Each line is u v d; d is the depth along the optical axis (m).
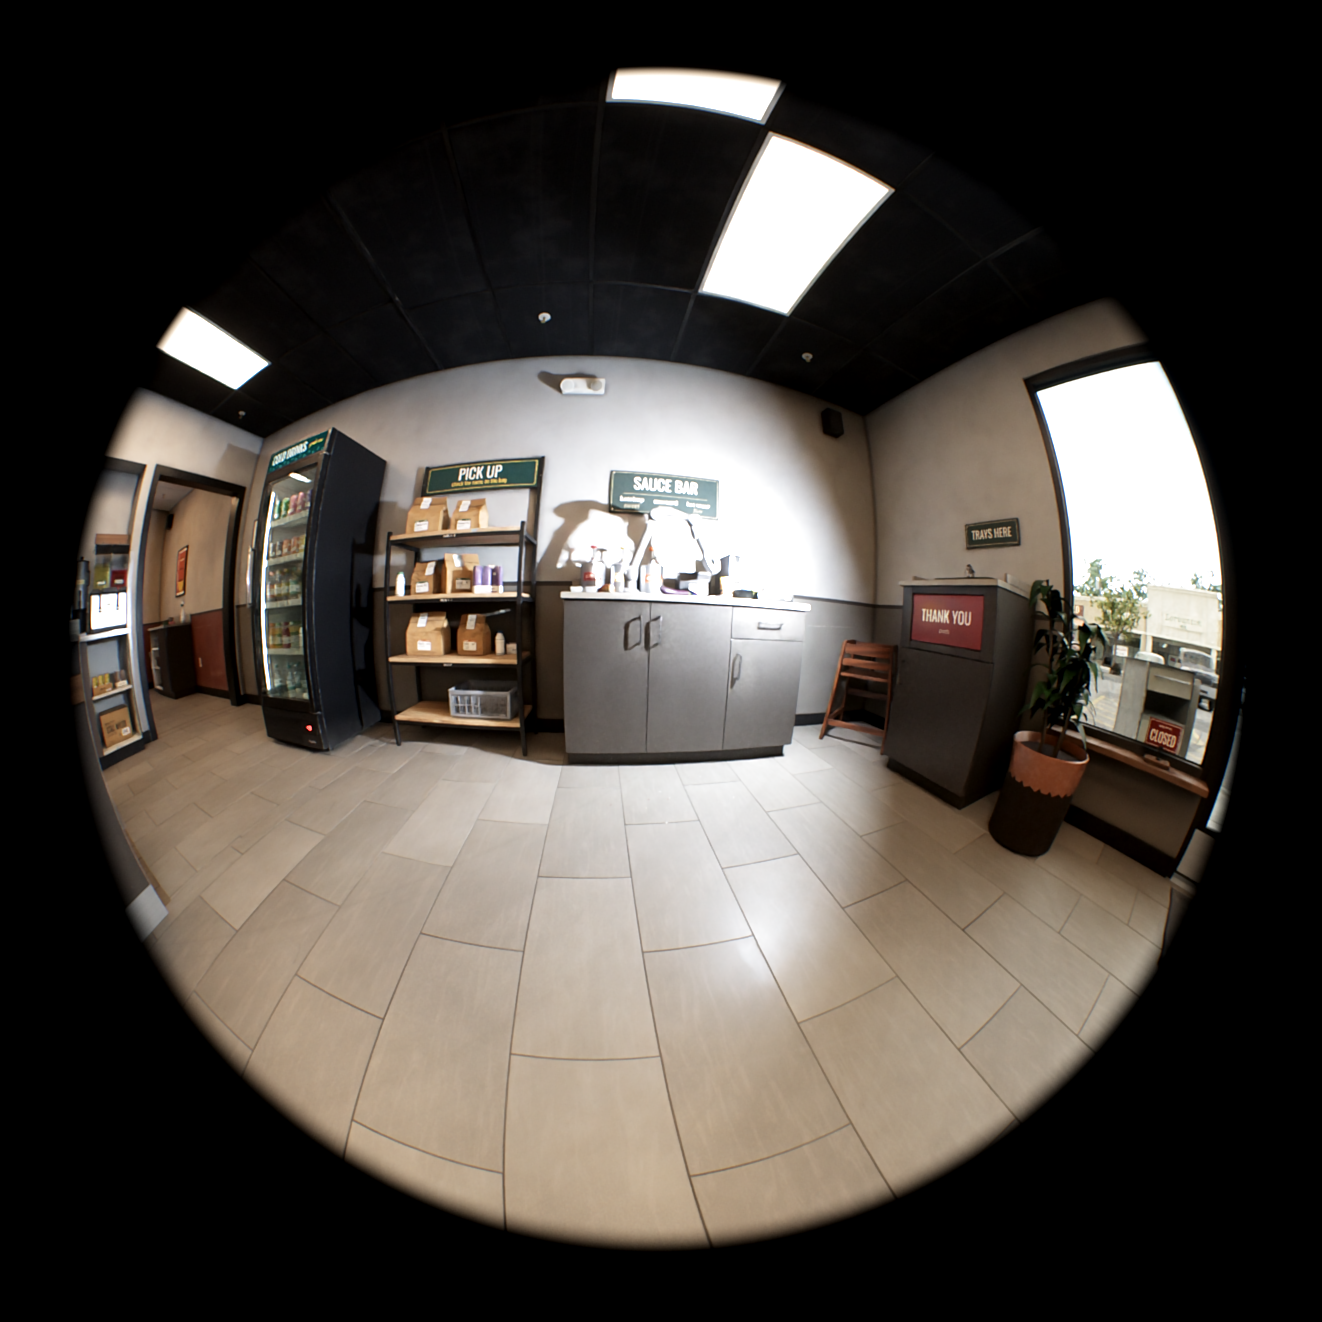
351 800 1.040
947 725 1.227
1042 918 0.345
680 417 2.016
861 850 1.011
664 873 0.983
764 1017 0.440
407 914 0.610
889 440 1.982
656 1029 0.429
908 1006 0.347
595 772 1.699
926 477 1.710
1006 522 1.135
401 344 1.191
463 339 1.378
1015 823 0.724
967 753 1.083
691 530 1.789
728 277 1.018
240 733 1.153
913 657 1.483
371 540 1.740
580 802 1.400
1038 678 1.019
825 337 1.371
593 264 0.943
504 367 1.744
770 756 1.949
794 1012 0.438
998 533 1.211
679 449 2.056
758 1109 0.204
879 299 0.866
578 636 1.616
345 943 0.410
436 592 1.770
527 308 1.233
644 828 1.240
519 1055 0.315
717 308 1.305
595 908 0.808
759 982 0.545
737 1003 0.491
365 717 1.779
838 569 2.362
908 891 0.743
